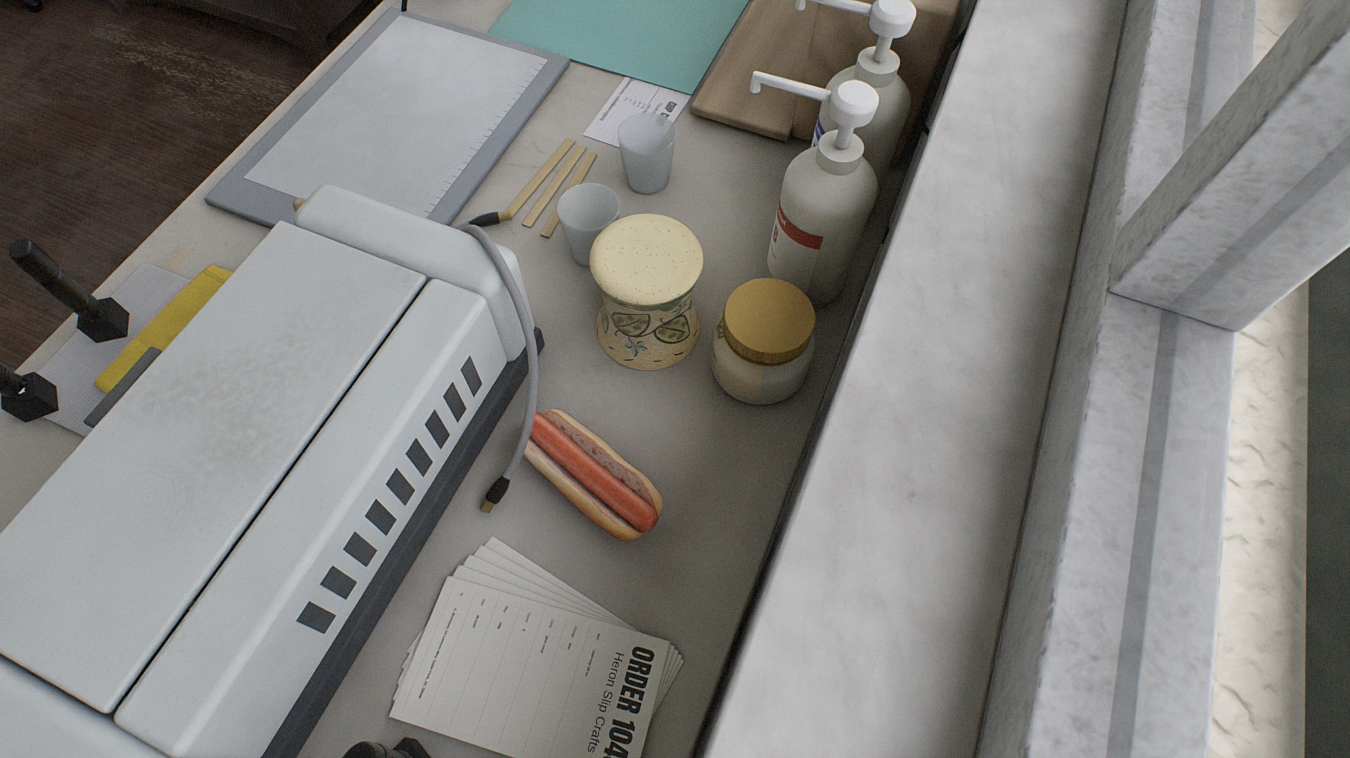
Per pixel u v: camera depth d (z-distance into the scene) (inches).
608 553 21.25
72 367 24.30
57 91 74.59
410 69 31.06
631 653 19.73
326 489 16.67
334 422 17.49
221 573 15.76
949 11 22.77
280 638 15.89
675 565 21.07
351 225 20.48
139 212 66.58
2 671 14.94
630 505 20.32
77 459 17.07
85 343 24.76
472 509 21.93
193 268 26.43
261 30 79.13
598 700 19.17
